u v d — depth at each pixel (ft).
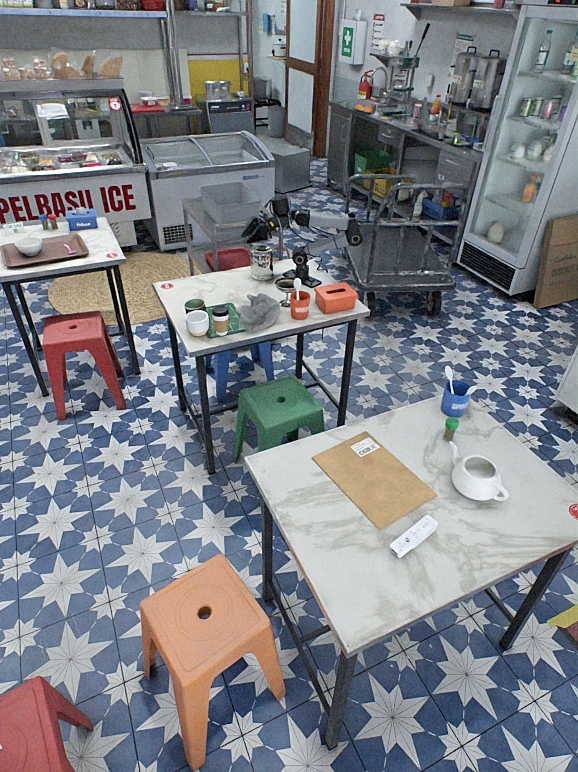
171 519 7.157
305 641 5.425
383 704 5.396
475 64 13.431
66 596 6.244
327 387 9.587
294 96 22.788
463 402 5.213
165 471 7.848
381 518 4.307
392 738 5.163
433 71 15.638
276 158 17.758
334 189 18.918
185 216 10.185
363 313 7.073
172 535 6.948
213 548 6.803
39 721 3.943
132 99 17.965
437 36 15.181
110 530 6.992
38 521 7.086
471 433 5.177
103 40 16.728
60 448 8.186
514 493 4.576
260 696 5.425
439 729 5.237
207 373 9.848
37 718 3.958
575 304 12.353
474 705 5.417
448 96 13.951
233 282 7.670
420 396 9.441
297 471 4.714
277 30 23.568
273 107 24.817
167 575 6.483
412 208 13.256
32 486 7.567
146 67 17.610
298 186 18.645
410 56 16.380
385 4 16.876
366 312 7.087
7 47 15.851
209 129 18.129
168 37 17.296
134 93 17.889
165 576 6.472
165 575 6.483
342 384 8.005
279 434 6.714
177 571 6.529
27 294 12.104
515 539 4.195
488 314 11.890
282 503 4.419
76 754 5.009
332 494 4.511
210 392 9.387
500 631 6.035
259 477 4.646
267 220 7.093
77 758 4.984
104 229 9.150
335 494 4.512
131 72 17.510
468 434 5.164
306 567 3.942
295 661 5.706
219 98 18.064
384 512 4.357
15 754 3.781
